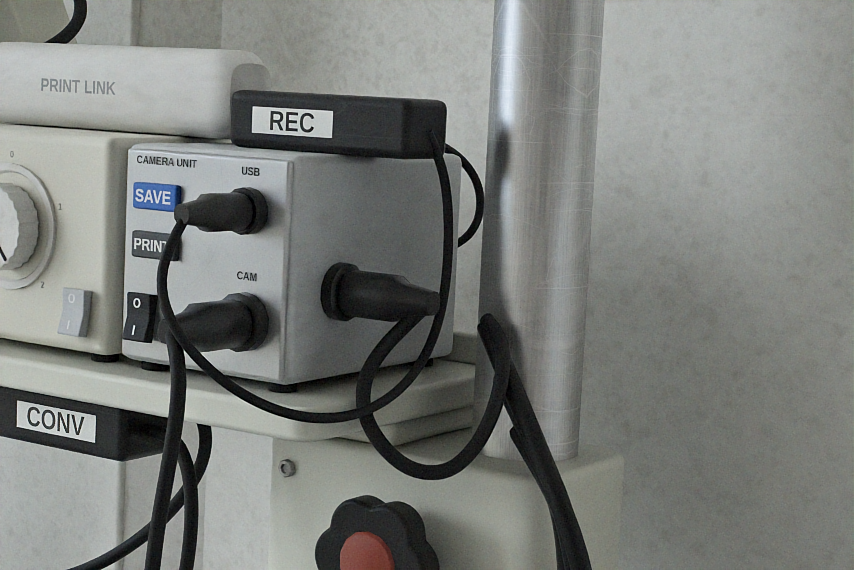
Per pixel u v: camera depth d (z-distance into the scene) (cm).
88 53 78.6
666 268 80.1
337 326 71.0
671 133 79.6
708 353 78.7
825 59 73.8
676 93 79.3
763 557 77.1
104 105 77.9
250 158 68.6
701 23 78.1
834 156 73.7
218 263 69.8
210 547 104.6
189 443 104.7
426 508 70.8
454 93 88.9
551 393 71.0
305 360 69.4
